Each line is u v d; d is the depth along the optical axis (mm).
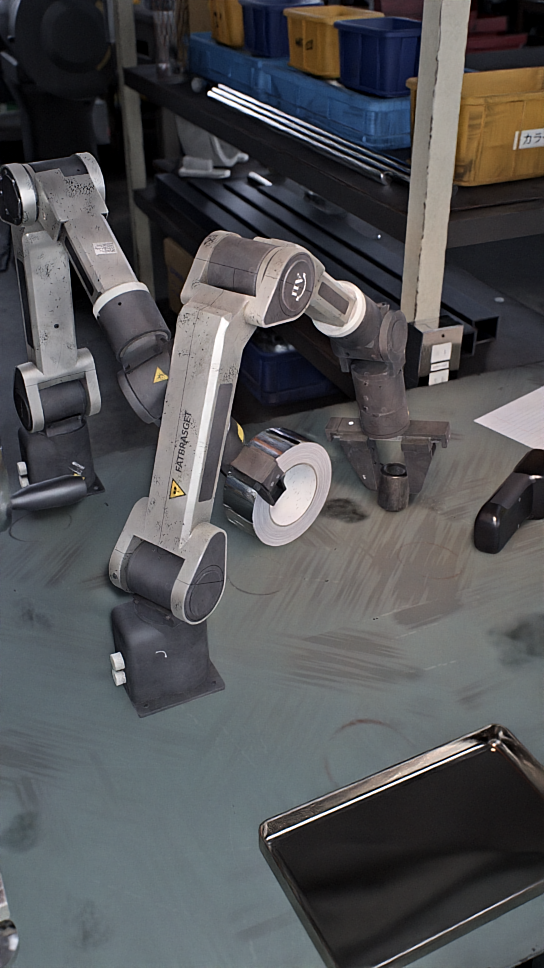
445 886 722
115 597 1025
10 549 1101
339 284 913
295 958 677
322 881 726
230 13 2331
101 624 987
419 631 975
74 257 910
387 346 1005
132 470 1250
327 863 740
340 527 1135
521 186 1555
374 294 1931
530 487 1111
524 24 6196
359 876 730
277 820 753
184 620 828
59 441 1153
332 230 2297
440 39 1249
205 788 806
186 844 759
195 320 780
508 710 881
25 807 790
